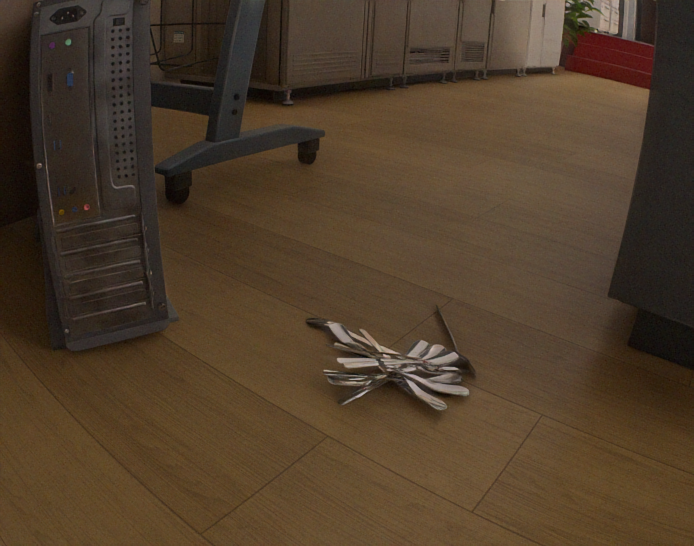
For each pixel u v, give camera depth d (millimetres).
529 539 487
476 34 3593
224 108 1252
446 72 3488
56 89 553
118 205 655
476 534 495
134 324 733
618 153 2061
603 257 1108
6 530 417
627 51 5979
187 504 507
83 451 551
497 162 1733
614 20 7290
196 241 1067
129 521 476
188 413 630
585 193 1510
